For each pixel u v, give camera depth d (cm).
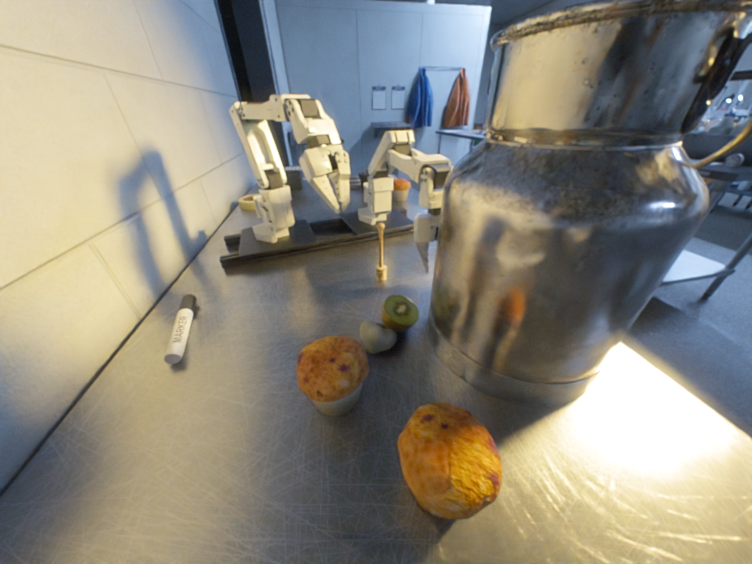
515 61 18.8
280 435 25.4
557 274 19.6
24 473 23.0
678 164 17.7
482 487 16.8
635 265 18.4
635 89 15.5
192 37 75.2
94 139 37.5
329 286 47.1
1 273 25.0
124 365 32.8
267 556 18.4
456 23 399.8
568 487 21.5
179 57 65.9
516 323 23.0
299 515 20.3
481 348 26.6
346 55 392.2
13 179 27.0
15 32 28.9
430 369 31.6
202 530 19.7
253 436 25.3
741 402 119.1
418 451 18.2
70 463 23.6
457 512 16.5
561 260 19.0
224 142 90.4
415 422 20.3
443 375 30.8
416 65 416.9
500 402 27.9
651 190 16.7
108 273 36.9
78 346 31.4
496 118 21.4
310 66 390.0
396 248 59.7
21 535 19.6
